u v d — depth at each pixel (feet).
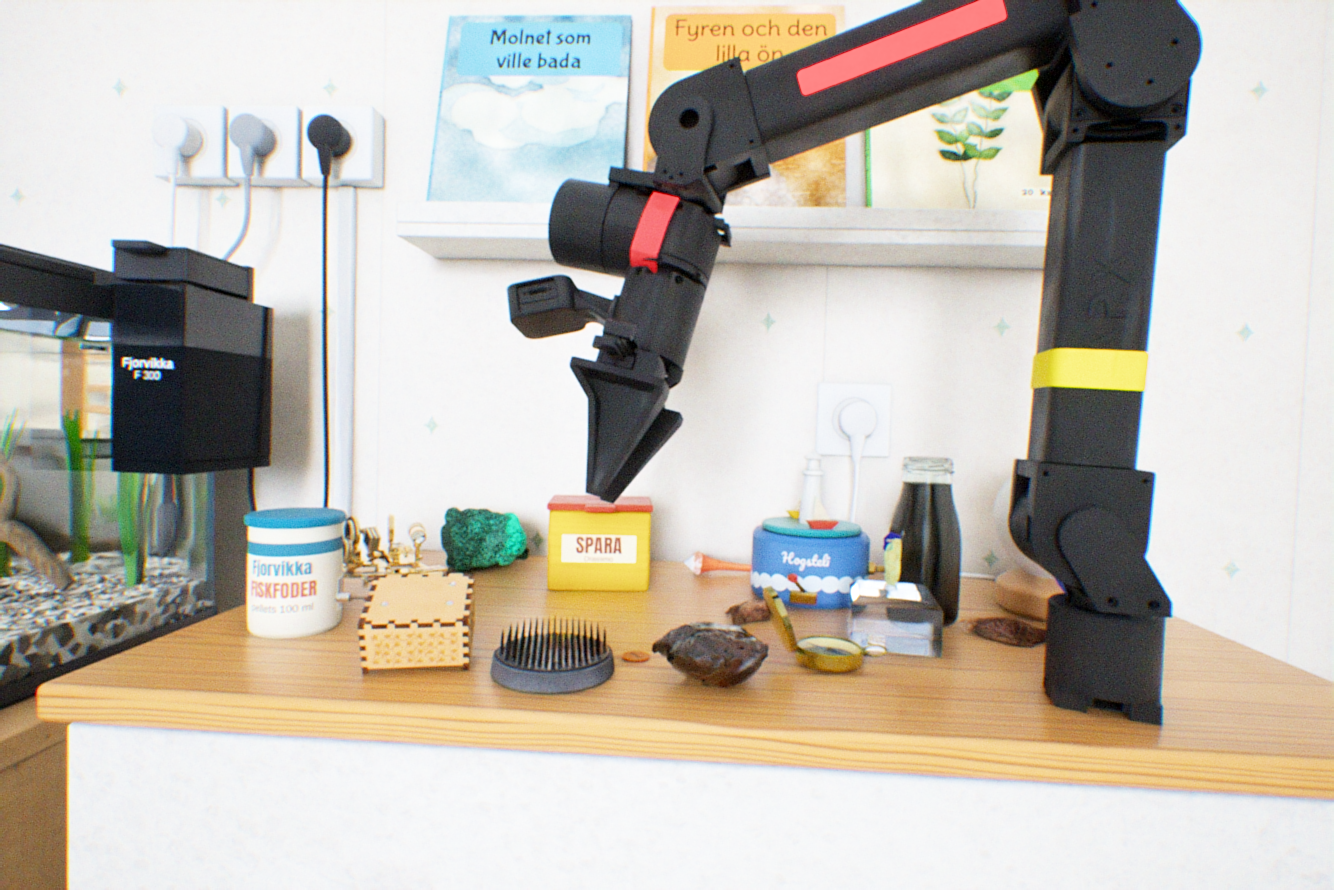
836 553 1.981
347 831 1.287
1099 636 1.295
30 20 2.754
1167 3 1.201
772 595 1.498
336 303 2.714
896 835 1.225
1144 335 1.271
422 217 2.346
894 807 1.223
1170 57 1.202
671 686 1.380
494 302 2.676
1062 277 1.313
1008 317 2.559
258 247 2.726
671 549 2.664
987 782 1.214
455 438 2.702
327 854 1.291
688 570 2.452
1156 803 1.195
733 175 1.577
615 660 1.518
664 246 1.484
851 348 2.598
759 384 2.623
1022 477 1.464
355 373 2.718
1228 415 2.523
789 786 1.234
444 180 2.480
